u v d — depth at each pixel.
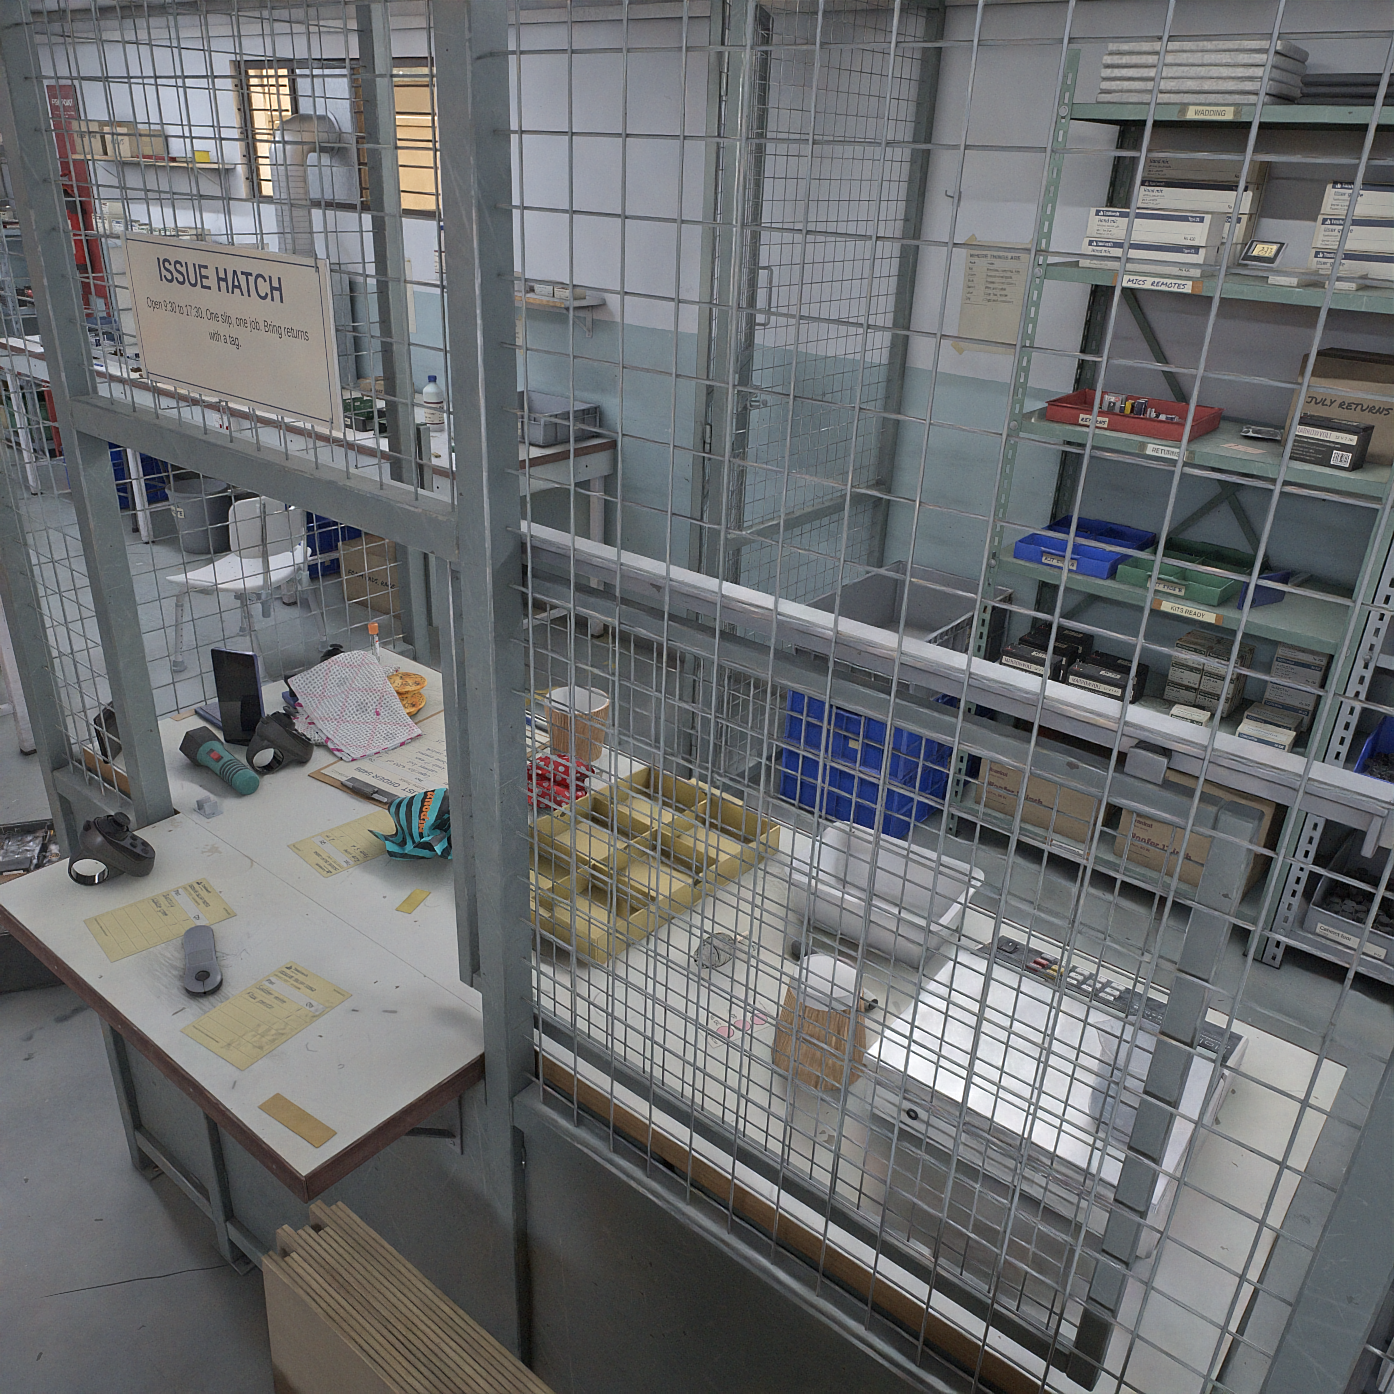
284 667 4.281
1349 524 2.877
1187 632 3.216
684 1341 1.187
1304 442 2.544
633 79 3.800
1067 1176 1.038
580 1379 1.358
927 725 0.794
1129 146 2.925
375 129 1.916
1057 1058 1.122
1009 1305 0.933
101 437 1.346
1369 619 2.506
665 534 4.340
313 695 1.923
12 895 1.455
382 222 1.977
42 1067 2.411
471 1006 1.303
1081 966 1.414
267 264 1.051
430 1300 0.673
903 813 3.340
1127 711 0.716
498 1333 1.418
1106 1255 0.839
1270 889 0.648
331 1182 1.107
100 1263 2.000
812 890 1.430
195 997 1.297
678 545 4.315
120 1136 2.254
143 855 1.479
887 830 3.319
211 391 1.179
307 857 1.558
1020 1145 0.867
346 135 4.846
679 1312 1.176
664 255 3.942
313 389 1.066
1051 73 2.988
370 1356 0.641
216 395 1.176
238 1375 1.829
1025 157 3.094
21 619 1.702
